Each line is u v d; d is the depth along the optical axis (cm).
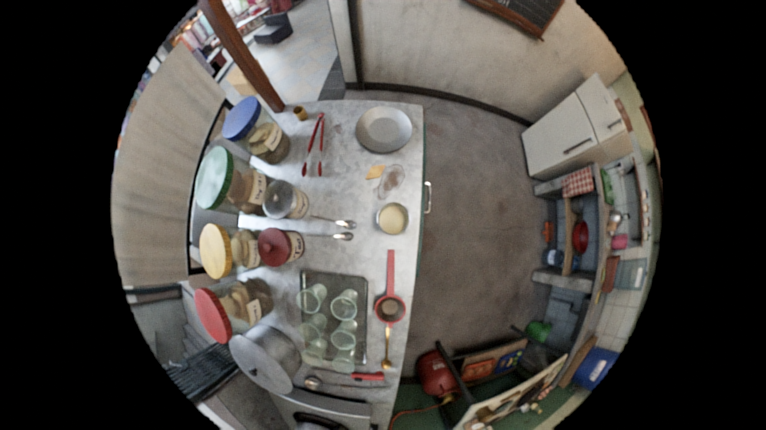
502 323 117.2
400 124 47.6
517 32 50.4
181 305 89.9
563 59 44.8
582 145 64.0
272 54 165.3
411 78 130.2
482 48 79.6
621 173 37.6
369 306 40.5
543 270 120.4
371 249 42.9
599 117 37.9
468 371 80.0
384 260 42.6
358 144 47.3
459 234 130.1
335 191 45.0
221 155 22.7
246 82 122.9
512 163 142.7
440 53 96.5
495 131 147.8
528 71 80.6
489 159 141.8
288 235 35.3
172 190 36.8
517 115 141.7
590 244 79.3
